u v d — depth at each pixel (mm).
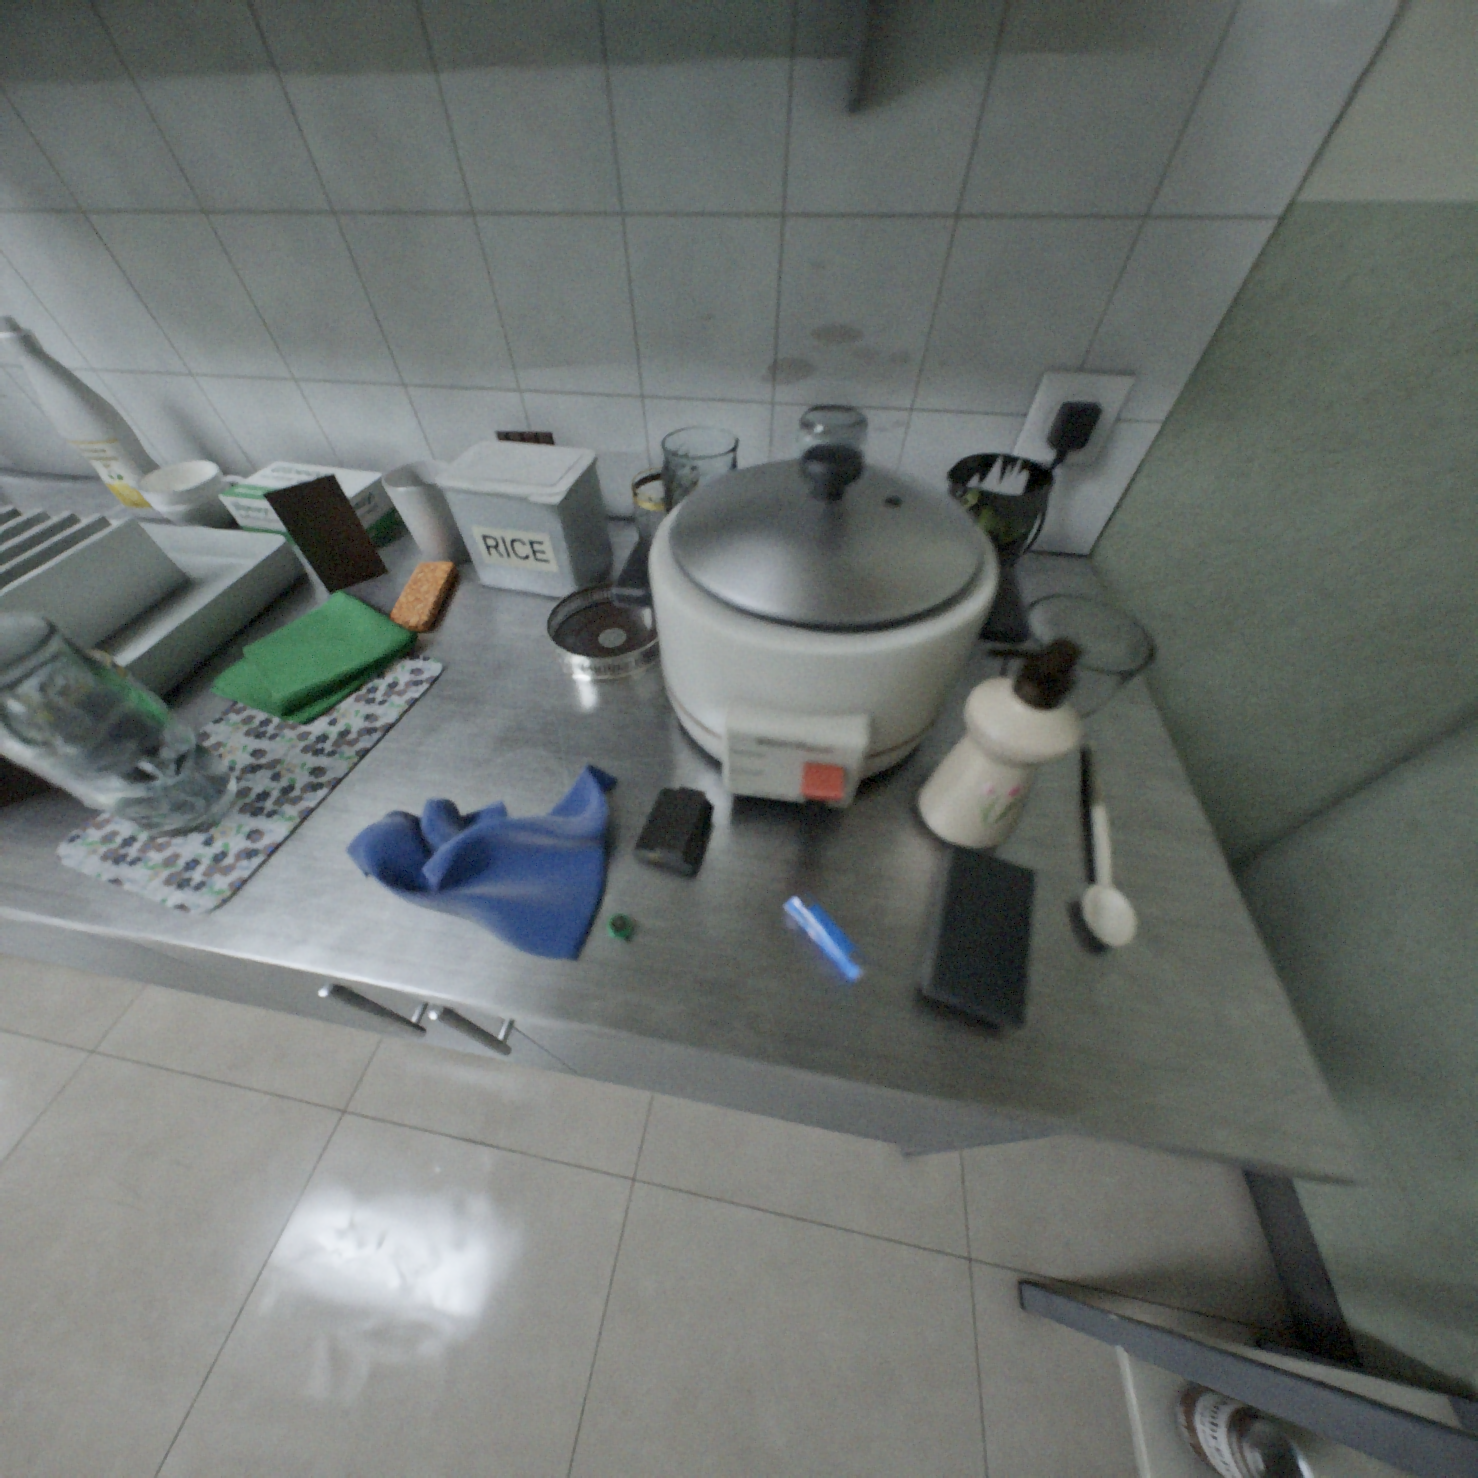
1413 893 794
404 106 474
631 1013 345
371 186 519
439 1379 851
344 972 364
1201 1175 995
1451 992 735
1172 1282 907
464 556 675
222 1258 944
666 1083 823
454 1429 819
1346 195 422
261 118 496
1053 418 558
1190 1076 319
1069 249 468
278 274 590
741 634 335
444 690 534
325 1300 909
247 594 598
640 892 397
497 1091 1096
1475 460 533
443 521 631
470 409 664
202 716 517
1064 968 358
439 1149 1037
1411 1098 764
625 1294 908
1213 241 450
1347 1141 298
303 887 404
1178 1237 942
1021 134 425
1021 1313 887
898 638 328
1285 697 777
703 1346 869
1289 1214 904
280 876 410
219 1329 890
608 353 591
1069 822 429
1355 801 890
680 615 360
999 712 329
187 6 451
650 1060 671
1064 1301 782
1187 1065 322
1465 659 688
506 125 471
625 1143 1038
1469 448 527
